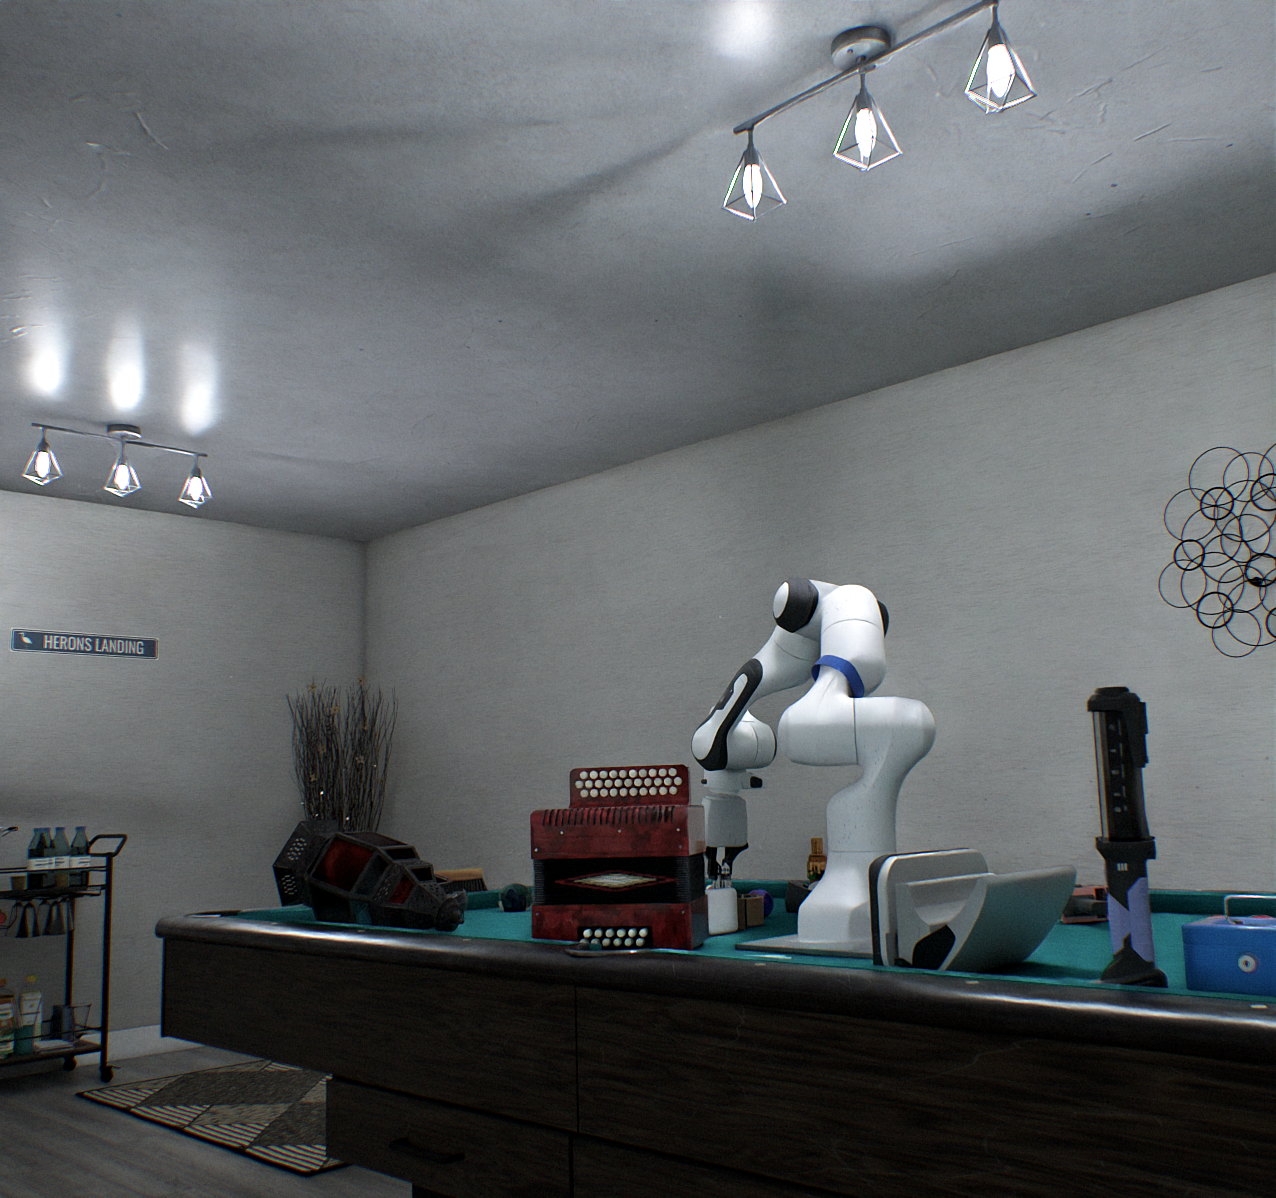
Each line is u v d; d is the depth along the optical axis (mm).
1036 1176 1249
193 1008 2482
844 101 2559
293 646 6207
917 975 1425
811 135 2686
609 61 2397
